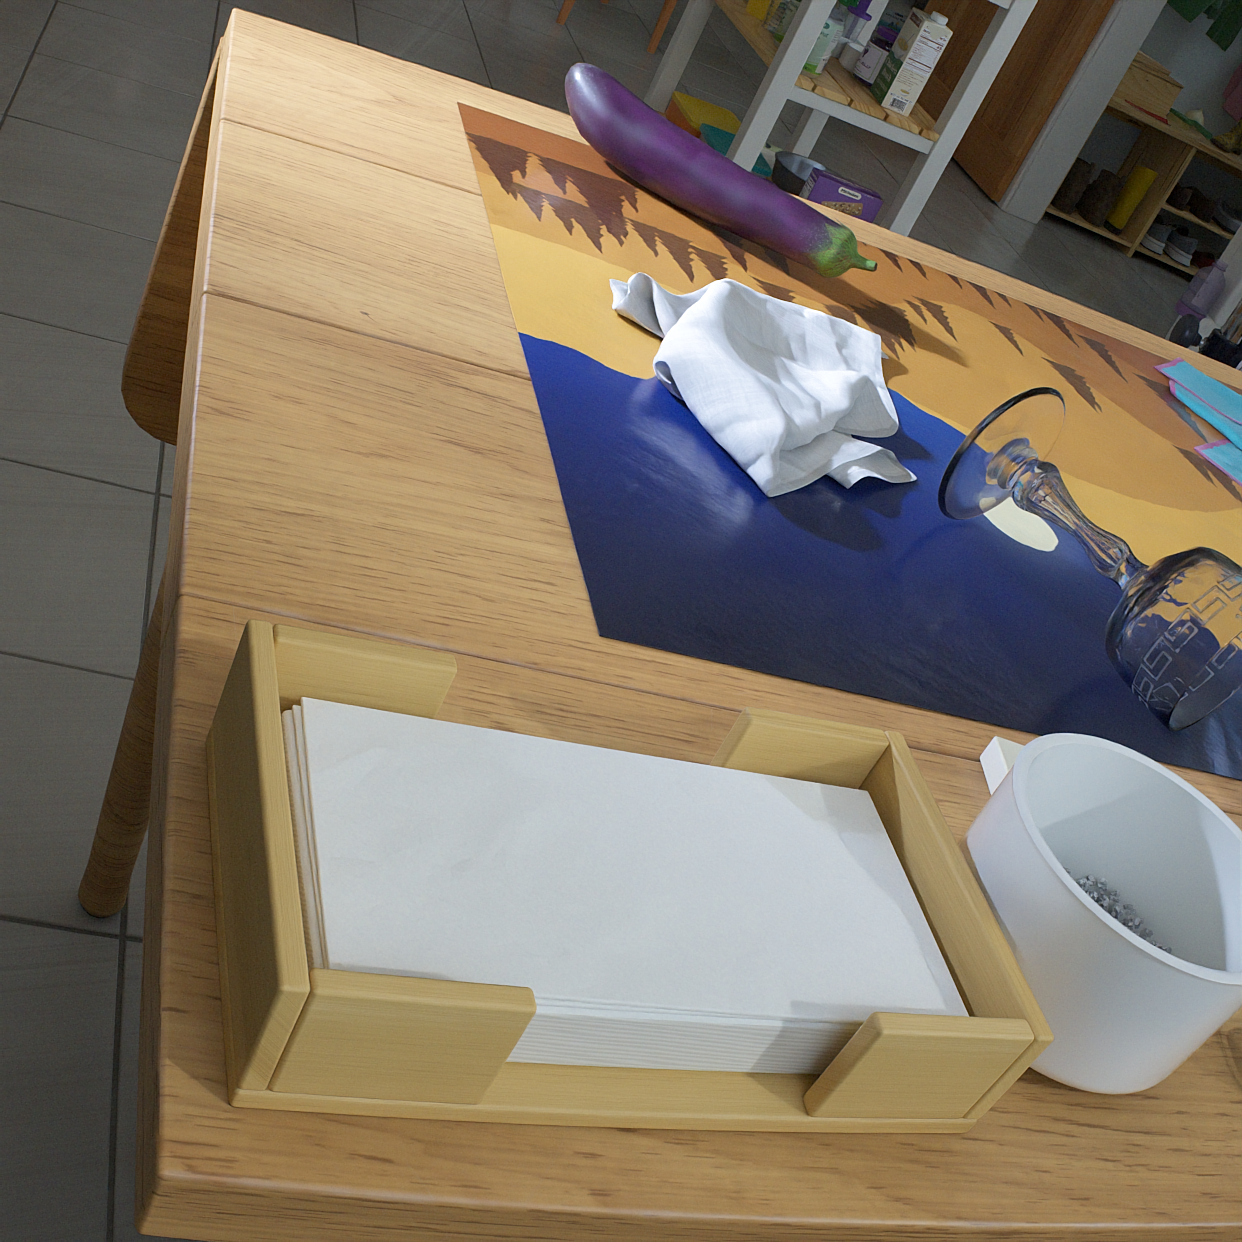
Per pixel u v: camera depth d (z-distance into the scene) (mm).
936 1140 405
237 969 337
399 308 666
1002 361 957
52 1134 1097
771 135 4245
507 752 410
